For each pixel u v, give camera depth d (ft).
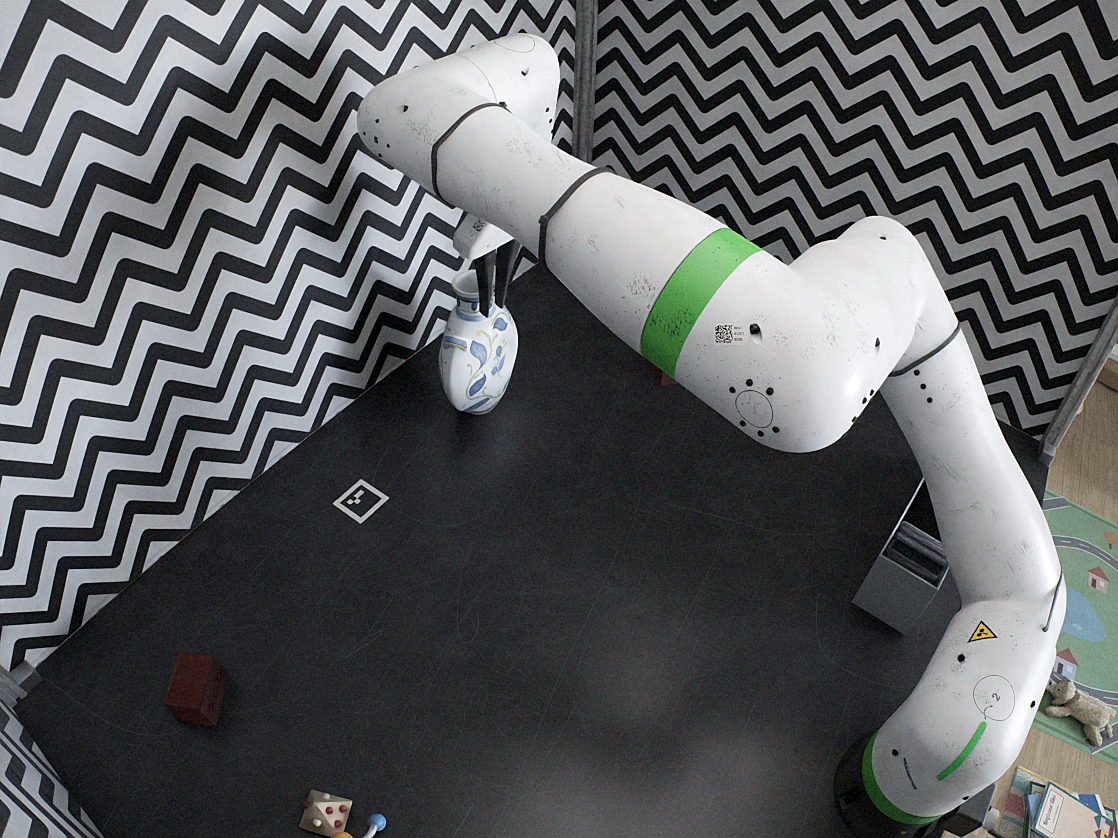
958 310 3.688
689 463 3.620
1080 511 7.032
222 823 2.293
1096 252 2.954
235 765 2.471
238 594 3.030
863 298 1.719
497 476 3.548
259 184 2.784
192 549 3.185
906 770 1.974
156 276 2.558
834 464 3.620
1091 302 3.108
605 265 1.824
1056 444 3.582
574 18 3.959
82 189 2.125
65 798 2.161
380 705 2.703
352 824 2.347
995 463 2.064
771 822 2.357
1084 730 5.160
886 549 2.886
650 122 4.231
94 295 2.350
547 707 2.719
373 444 3.682
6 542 2.362
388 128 2.143
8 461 2.266
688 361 1.767
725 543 3.278
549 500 3.448
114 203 2.261
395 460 3.609
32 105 1.831
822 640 2.910
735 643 2.915
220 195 2.647
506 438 3.725
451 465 3.592
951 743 1.791
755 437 1.779
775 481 3.540
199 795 2.362
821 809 2.377
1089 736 5.094
